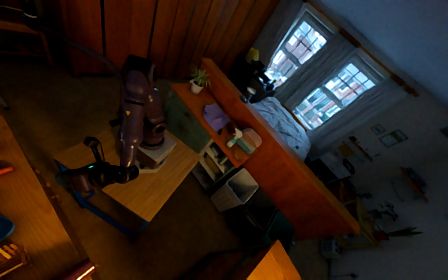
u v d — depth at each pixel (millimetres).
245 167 1878
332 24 2792
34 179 587
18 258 456
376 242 2060
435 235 1775
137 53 2101
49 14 1604
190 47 2576
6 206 515
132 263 1191
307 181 1456
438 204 2030
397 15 1453
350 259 2210
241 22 2769
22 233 502
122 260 1171
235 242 1736
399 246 1928
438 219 1887
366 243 2248
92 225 1192
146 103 498
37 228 524
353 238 2460
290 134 2848
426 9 1140
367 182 3307
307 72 3119
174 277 1278
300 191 1541
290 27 3077
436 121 2460
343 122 3113
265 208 1831
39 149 1280
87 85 1861
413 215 2129
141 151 732
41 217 543
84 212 1209
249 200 1655
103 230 1209
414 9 1230
